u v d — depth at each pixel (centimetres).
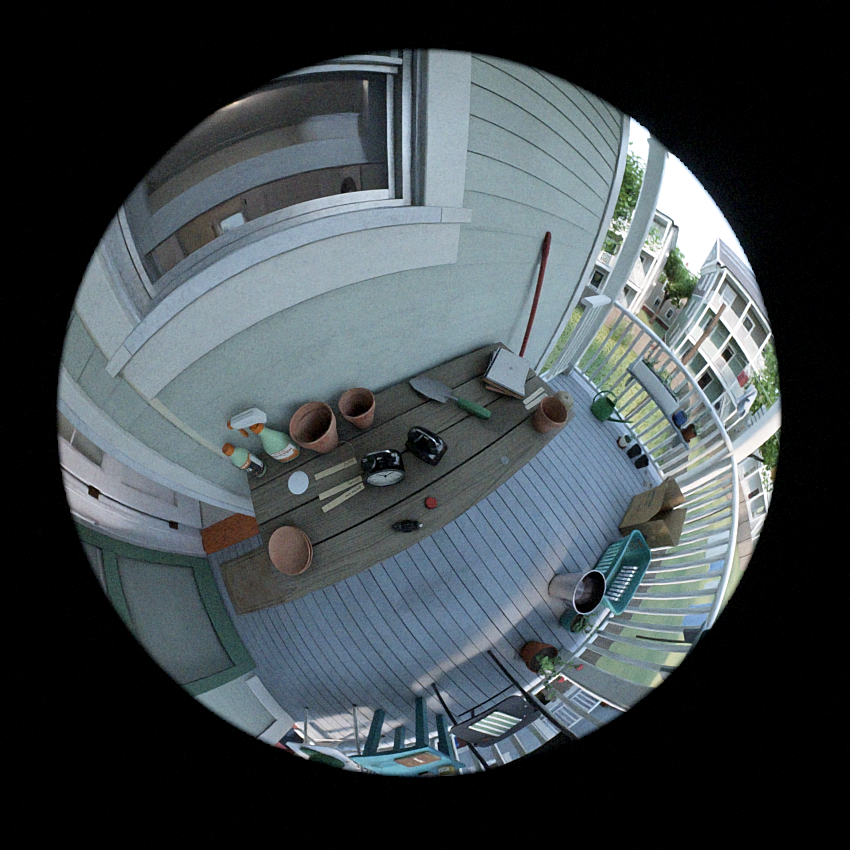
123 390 14.0
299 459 54.0
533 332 100.6
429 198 28.0
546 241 50.3
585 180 29.2
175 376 23.8
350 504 48.0
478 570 98.4
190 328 21.4
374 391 69.8
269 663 46.5
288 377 46.2
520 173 27.6
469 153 21.4
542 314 91.0
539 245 52.6
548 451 140.3
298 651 59.5
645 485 115.6
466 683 52.6
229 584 75.5
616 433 147.8
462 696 45.6
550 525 110.3
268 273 25.5
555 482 127.3
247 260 20.4
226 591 71.8
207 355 28.1
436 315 58.4
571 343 129.8
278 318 34.5
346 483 50.8
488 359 77.1
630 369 109.4
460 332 70.4
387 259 36.3
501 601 86.0
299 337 40.4
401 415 62.7
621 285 93.7
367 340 52.4
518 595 87.0
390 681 54.5
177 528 69.1
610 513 108.4
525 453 55.9
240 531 100.2
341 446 56.7
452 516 46.9
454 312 61.1
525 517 114.9
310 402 50.9
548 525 110.4
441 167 22.5
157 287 13.4
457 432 59.7
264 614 70.4
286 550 38.3
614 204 39.5
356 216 24.8
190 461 39.4
